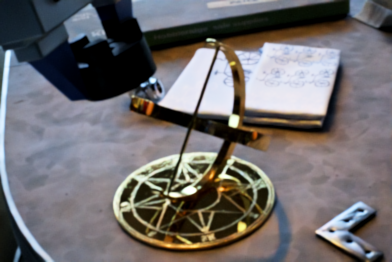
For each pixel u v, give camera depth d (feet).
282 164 2.191
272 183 2.102
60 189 2.152
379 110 2.456
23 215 2.040
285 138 2.331
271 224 1.925
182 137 2.386
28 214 2.043
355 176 2.100
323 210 1.962
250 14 3.142
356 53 2.910
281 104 2.443
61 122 2.546
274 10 3.167
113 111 2.593
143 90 2.583
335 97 2.567
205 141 2.351
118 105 2.633
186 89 2.622
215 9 3.219
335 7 3.250
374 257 1.742
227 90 2.623
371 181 2.070
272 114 2.398
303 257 1.789
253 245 1.850
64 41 1.351
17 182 2.204
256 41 3.092
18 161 2.320
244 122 2.448
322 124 2.396
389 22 3.074
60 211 2.048
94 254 1.860
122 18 1.538
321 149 2.253
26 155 2.352
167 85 2.756
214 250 1.844
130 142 2.381
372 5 3.263
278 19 3.196
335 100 2.546
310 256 1.790
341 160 2.186
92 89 1.424
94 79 1.407
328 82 2.553
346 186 2.058
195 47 3.079
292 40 3.077
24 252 2.029
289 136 2.341
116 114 2.570
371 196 2.002
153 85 2.558
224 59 2.869
